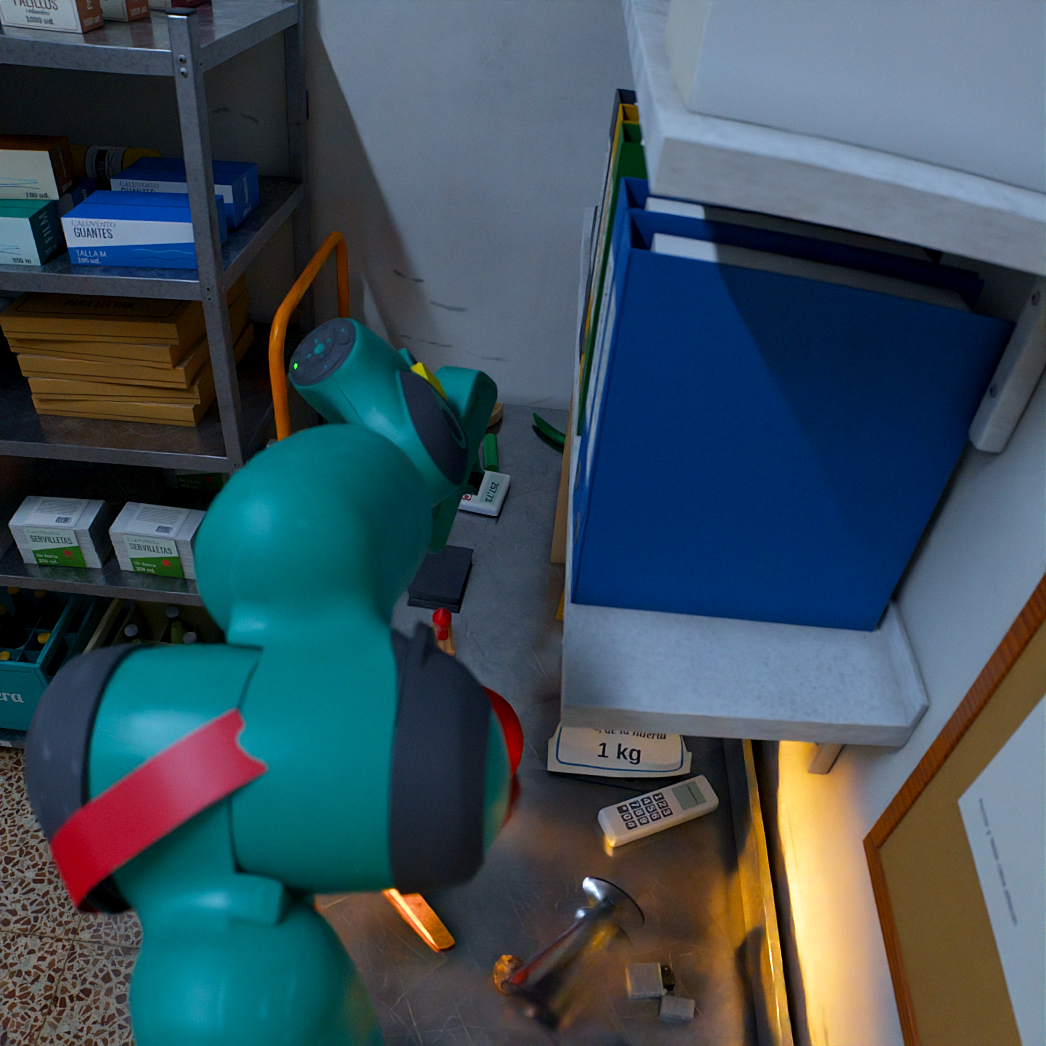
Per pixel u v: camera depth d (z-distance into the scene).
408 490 0.436
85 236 0.994
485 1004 0.877
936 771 0.625
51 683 0.316
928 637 0.691
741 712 0.673
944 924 0.584
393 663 0.349
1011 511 0.579
